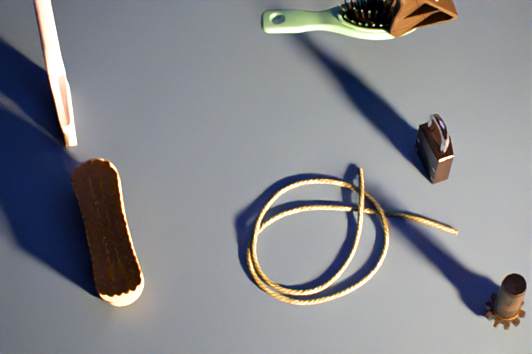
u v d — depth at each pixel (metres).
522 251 1.433
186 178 1.479
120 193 1.427
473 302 1.407
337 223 1.451
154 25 1.573
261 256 1.435
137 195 1.470
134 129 1.509
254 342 1.390
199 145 1.498
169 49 1.557
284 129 1.506
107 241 1.395
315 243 1.441
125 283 1.384
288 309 1.406
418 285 1.417
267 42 1.560
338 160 1.487
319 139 1.499
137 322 1.402
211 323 1.400
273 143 1.498
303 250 1.437
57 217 1.460
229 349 1.387
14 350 1.389
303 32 1.565
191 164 1.487
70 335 1.396
